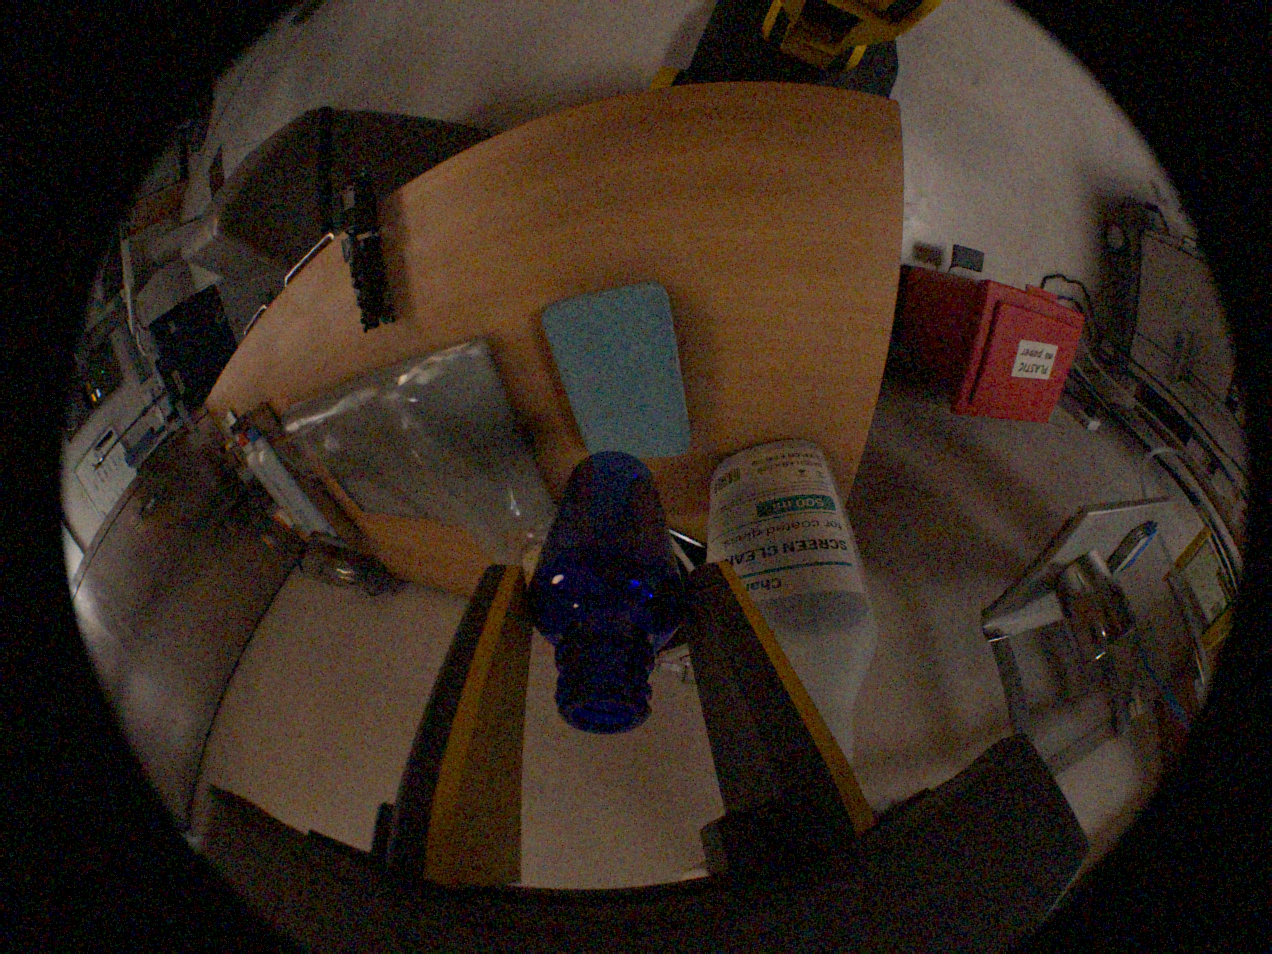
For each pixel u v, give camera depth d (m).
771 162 0.102
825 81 0.346
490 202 0.126
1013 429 0.616
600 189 0.121
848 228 0.115
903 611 0.371
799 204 0.113
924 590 0.385
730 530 0.167
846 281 0.132
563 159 0.111
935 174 0.497
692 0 0.278
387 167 0.375
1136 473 0.345
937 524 0.464
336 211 0.326
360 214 0.110
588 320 0.146
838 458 0.203
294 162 0.174
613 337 0.150
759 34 0.288
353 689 0.347
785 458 0.184
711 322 0.161
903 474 0.569
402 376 0.208
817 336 0.155
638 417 0.179
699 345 0.170
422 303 0.168
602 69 0.473
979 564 0.385
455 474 0.274
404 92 0.431
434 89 0.454
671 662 0.271
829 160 0.095
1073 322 0.322
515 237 0.140
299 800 0.162
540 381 0.199
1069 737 0.125
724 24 0.281
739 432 0.203
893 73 0.266
